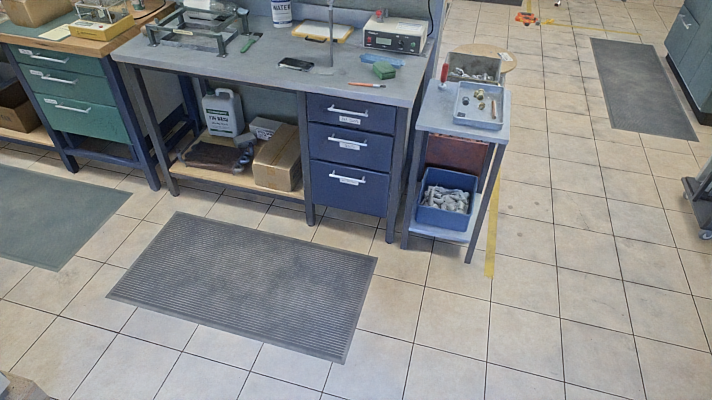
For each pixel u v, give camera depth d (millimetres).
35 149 2782
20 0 1953
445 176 2286
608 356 1841
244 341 1859
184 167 2367
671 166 2777
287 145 2274
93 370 1756
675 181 2672
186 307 1970
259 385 1725
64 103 2238
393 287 2072
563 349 1860
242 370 1768
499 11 4628
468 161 2284
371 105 1751
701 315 1993
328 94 1740
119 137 2294
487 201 1895
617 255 2241
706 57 3086
